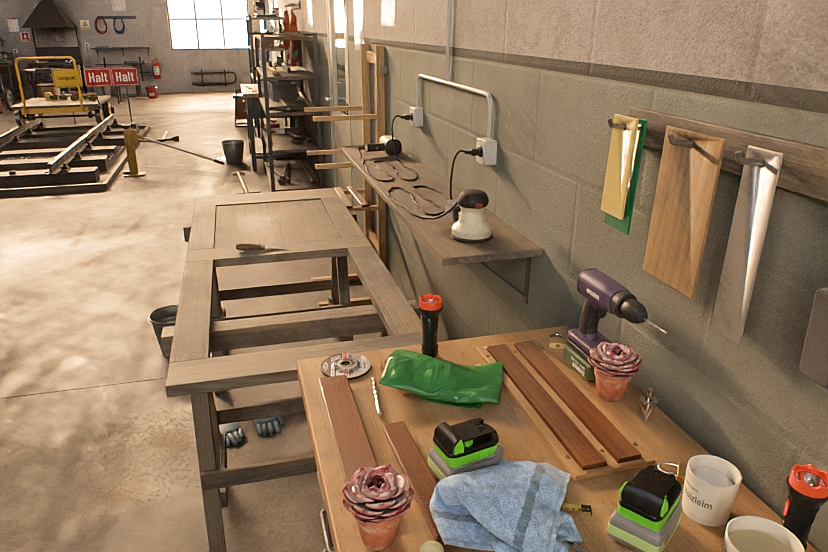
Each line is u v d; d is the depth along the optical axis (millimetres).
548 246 1740
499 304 2126
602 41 1392
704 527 977
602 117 1422
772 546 866
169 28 15005
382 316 1930
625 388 1302
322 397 1307
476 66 2121
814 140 899
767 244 1001
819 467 941
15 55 14252
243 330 1904
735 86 1033
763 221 945
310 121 6930
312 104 6416
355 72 4180
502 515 930
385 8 3231
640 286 1344
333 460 1128
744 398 1080
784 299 978
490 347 1487
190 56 15245
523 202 1868
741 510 1011
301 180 6352
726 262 1027
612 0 1340
